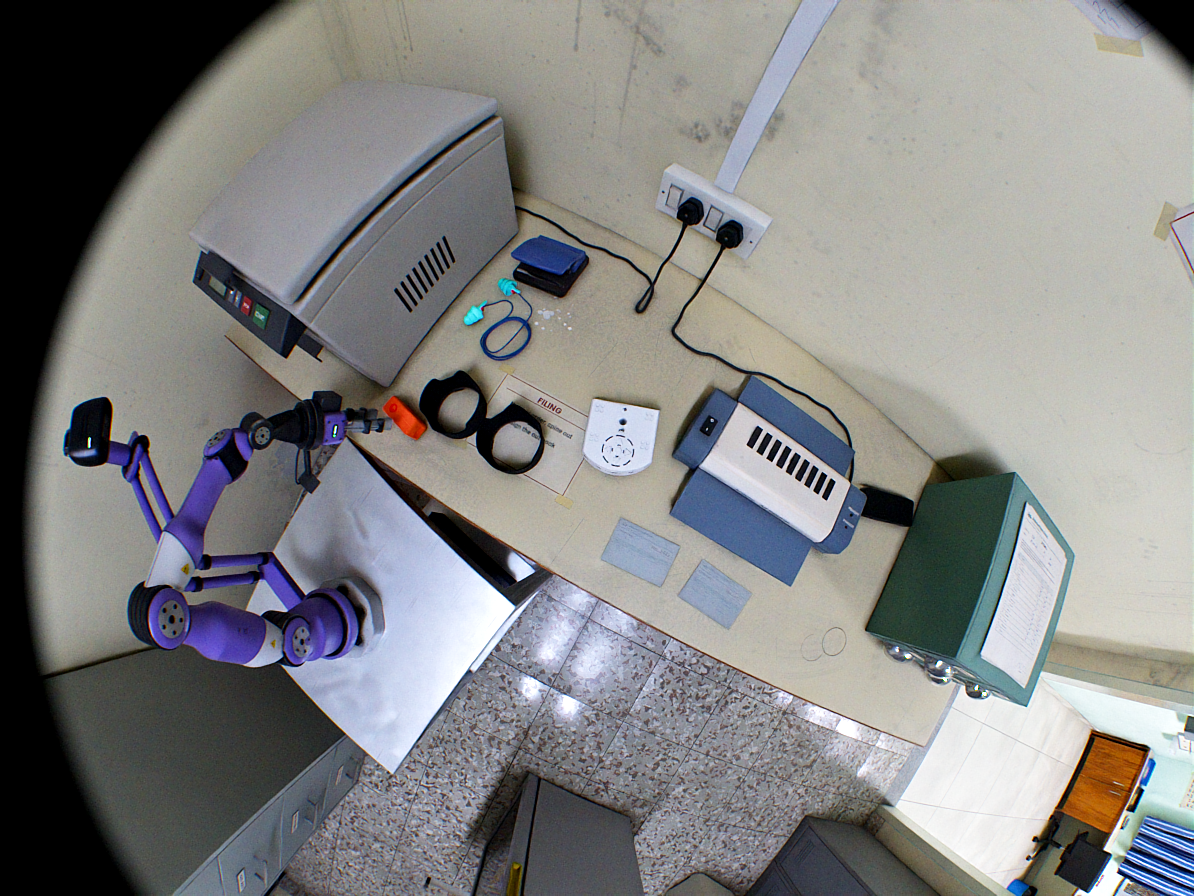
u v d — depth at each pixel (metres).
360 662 0.549
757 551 0.673
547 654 1.317
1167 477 0.382
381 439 0.544
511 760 1.259
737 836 1.480
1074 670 1.165
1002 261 0.343
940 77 0.178
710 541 0.689
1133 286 0.230
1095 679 1.049
